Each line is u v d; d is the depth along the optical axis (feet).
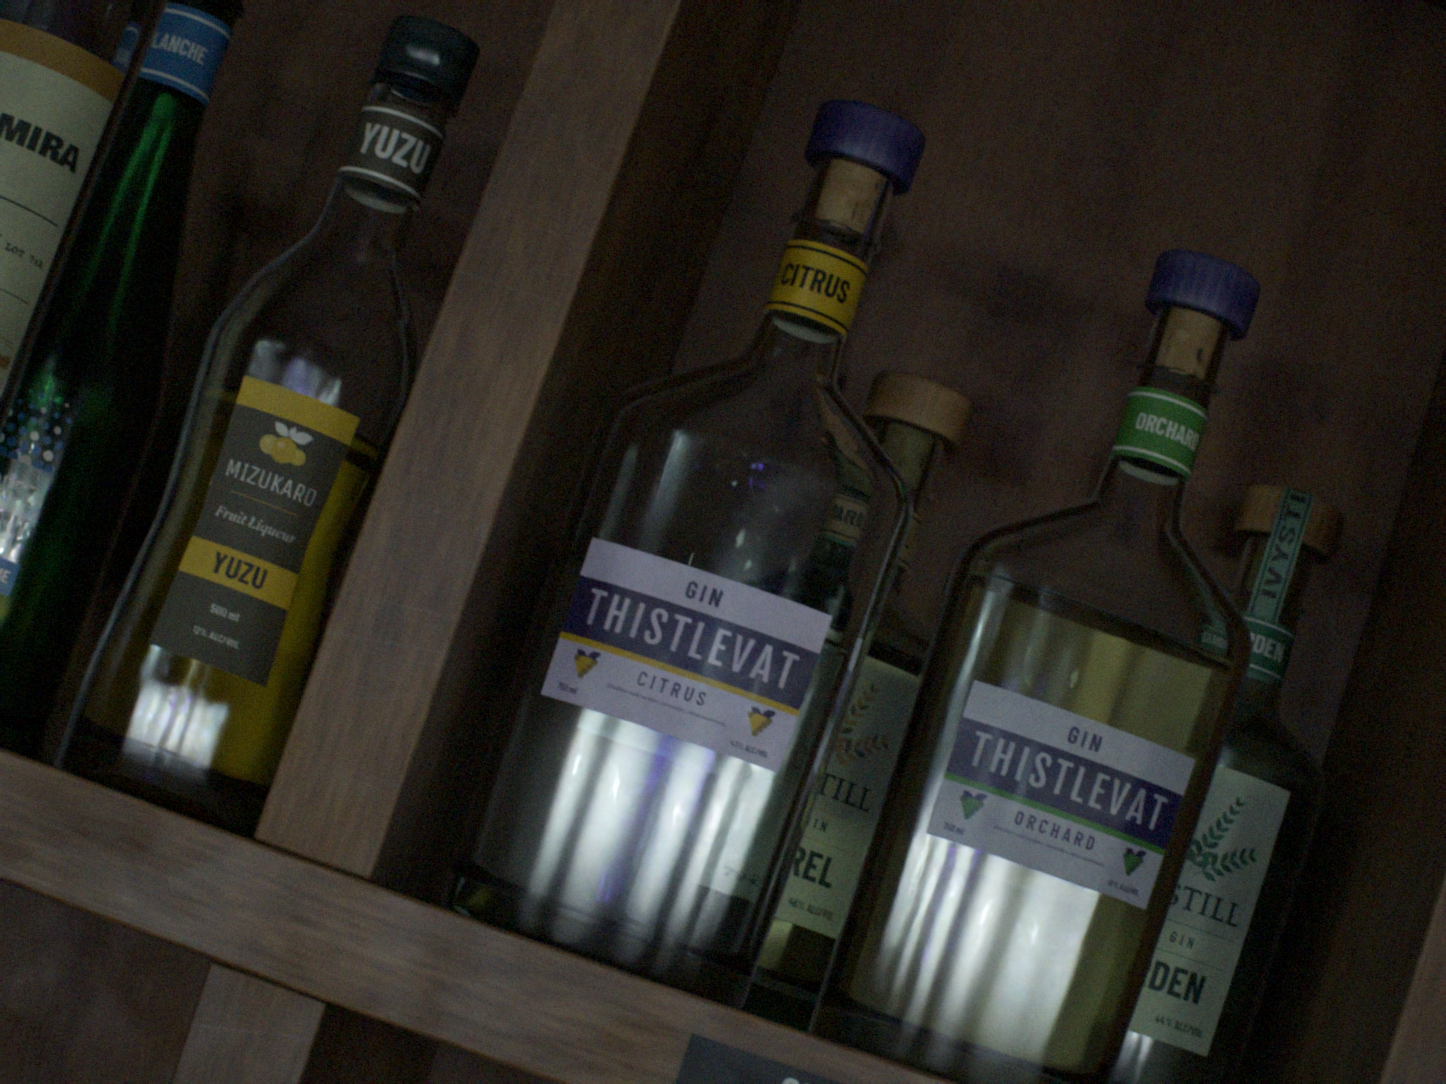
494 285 3.071
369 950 2.951
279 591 3.122
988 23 4.257
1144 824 3.347
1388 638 3.845
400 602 3.018
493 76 4.248
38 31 3.173
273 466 3.122
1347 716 3.983
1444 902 2.958
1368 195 4.212
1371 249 4.199
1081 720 3.337
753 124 4.185
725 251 4.203
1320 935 3.603
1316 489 4.142
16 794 2.978
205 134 4.238
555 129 3.099
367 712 2.999
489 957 2.949
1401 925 3.101
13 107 3.160
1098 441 4.155
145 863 2.966
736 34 3.668
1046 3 4.262
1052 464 4.150
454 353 3.060
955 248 4.202
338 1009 3.032
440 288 4.197
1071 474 4.147
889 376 3.865
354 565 3.024
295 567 3.135
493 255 3.077
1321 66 4.244
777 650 3.219
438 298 4.195
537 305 3.067
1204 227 4.205
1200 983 3.587
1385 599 3.981
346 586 3.021
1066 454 4.152
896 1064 2.931
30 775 2.981
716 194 4.021
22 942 4.048
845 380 4.171
